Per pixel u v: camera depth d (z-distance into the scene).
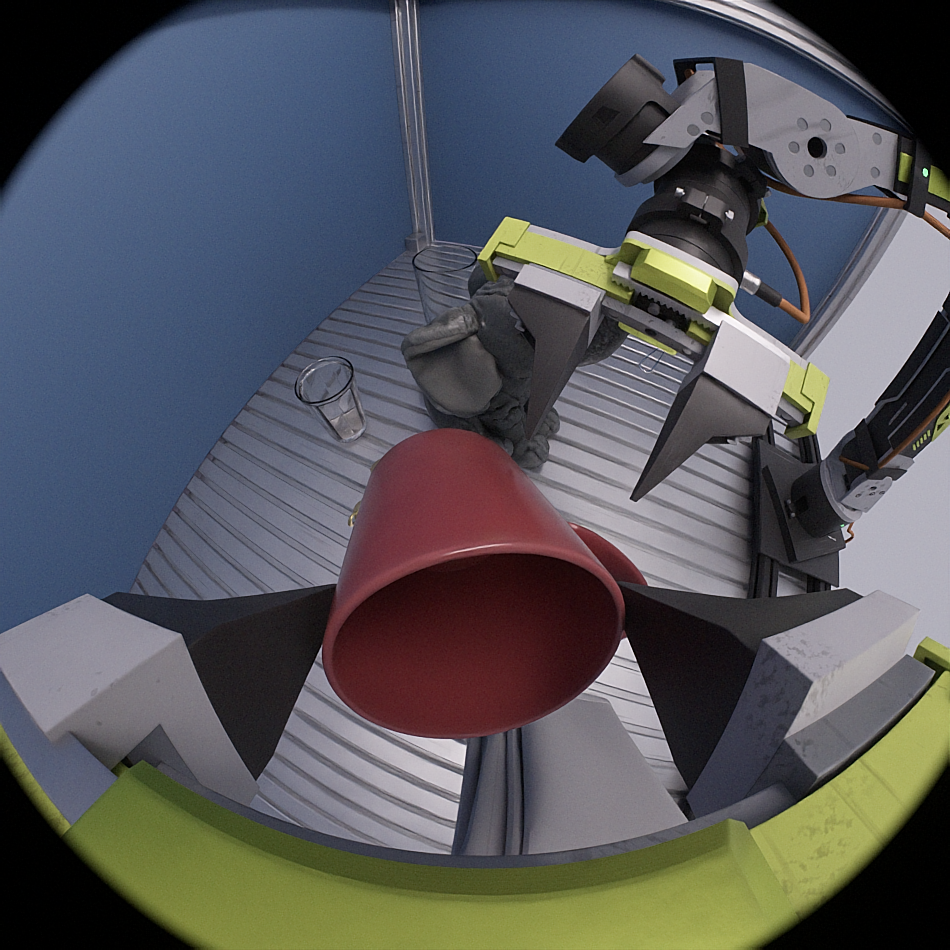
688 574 0.340
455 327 0.256
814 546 0.294
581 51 0.239
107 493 0.262
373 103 0.347
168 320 0.280
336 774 0.239
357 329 0.540
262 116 0.220
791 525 0.310
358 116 0.345
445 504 0.078
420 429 0.436
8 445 0.114
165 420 0.329
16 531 0.130
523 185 0.519
